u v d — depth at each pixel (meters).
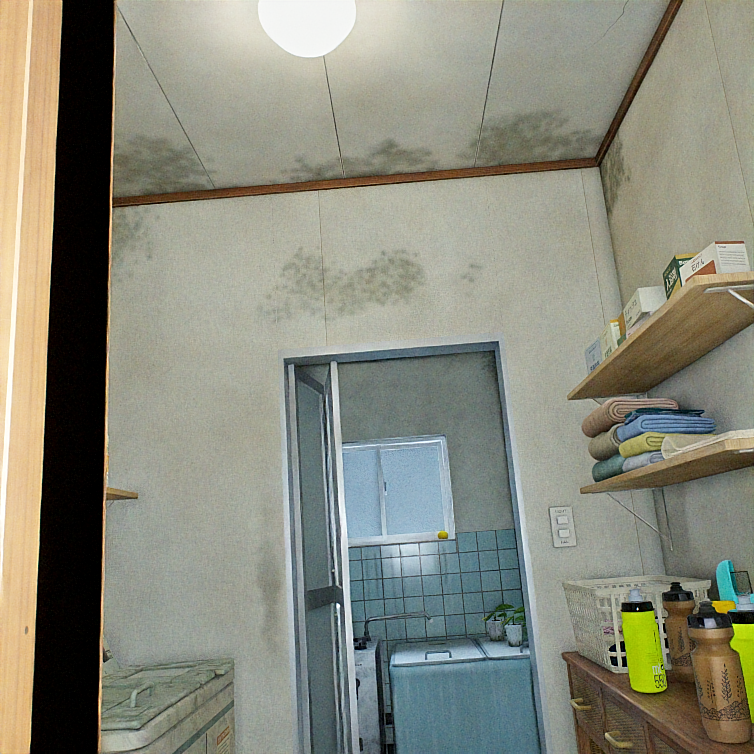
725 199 1.562
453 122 2.165
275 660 2.090
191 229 2.433
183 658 2.101
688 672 1.537
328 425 2.638
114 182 2.360
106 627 2.130
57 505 0.362
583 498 2.170
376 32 1.763
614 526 2.147
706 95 1.612
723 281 1.217
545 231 2.384
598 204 2.401
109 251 0.457
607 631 1.896
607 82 2.027
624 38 1.851
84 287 0.415
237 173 2.361
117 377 2.316
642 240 2.082
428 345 2.304
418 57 1.865
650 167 1.977
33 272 0.317
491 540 3.883
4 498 0.280
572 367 2.269
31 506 0.300
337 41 1.568
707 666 1.121
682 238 1.803
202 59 1.812
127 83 1.881
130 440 2.264
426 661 3.101
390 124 2.151
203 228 2.432
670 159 1.838
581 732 1.972
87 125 0.438
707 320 1.436
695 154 1.692
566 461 2.198
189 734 1.596
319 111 2.062
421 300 2.341
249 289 2.373
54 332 0.374
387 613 3.811
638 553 2.125
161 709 1.454
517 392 2.256
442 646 3.531
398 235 2.400
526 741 3.002
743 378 1.545
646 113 1.975
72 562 0.374
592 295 2.324
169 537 2.187
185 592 2.146
